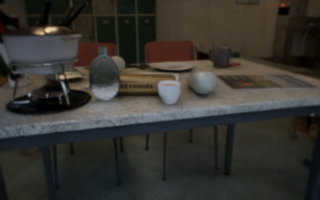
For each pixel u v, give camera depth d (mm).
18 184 1570
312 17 4541
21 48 615
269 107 738
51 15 3389
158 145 2035
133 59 3823
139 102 734
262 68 1206
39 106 706
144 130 711
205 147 1995
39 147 2024
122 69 1087
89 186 1544
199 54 4516
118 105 711
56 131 606
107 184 1561
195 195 1455
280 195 1448
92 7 3484
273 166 1730
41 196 1461
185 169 1707
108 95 743
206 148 1980
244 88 849
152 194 1468
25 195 1471
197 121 745
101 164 1777
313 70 4831
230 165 1618
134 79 777
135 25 3690
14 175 1662
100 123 627
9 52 639
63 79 957
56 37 629
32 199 1438
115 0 3529
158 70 1186
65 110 664
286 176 1620
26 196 1463
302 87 853
